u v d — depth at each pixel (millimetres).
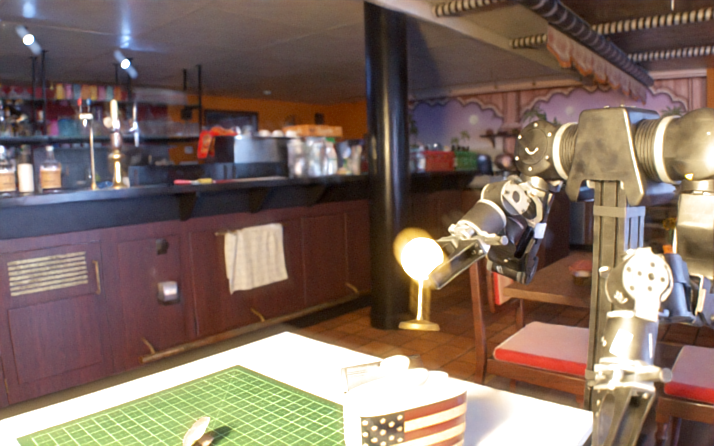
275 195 3389
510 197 778
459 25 3940
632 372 500
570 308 3947
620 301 539
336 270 3859
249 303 3272
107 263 2549
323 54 5348
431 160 4403
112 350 2584
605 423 510
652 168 719
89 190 2388
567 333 1998
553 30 3521
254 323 3310
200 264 2970
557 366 1731
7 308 2174
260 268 3241
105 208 2527
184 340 2920
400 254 3582
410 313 3683
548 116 7273
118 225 2586
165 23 3835
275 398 895
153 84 6630
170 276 2823
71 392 2454
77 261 2427
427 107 8622
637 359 487
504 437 736
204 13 3672
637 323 500
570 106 7039
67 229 2382
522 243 895
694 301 601
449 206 5040
